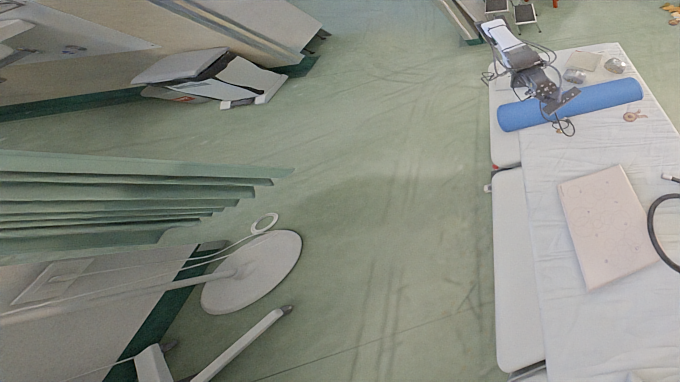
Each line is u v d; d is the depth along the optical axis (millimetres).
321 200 1264
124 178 755
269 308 974
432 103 1729
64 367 744
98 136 1534
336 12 2632
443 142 1507
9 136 1533
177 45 1529
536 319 540
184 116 1645
